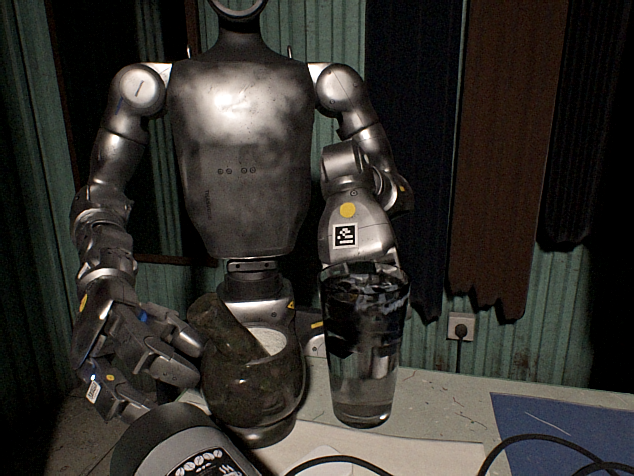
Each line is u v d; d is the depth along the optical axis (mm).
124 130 632
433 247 1201
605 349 1315
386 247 480
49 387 1661
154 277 1599
